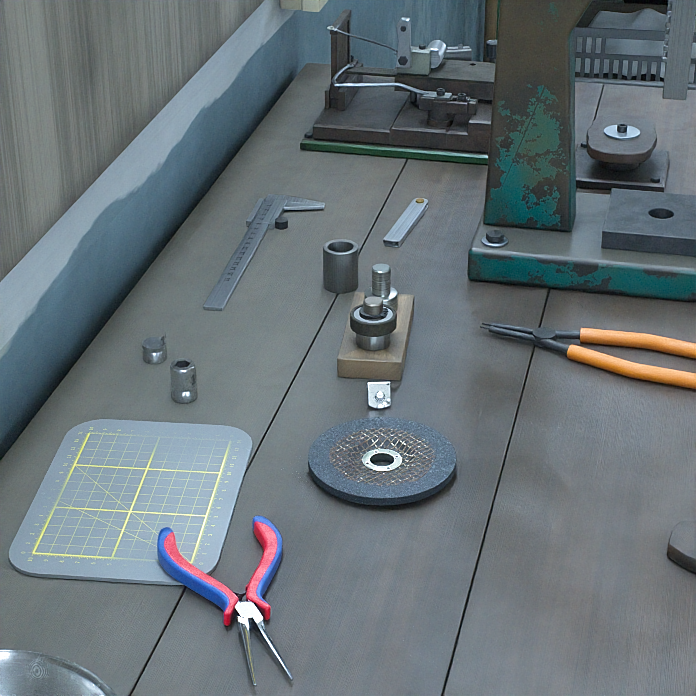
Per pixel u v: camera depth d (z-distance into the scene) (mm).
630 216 1319
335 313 1269
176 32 1291
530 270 1299
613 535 1004
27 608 943
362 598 950
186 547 990
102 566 973
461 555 987
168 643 914
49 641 916
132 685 883
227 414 1135
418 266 1343
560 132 1288
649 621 929
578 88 1724
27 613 939
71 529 1007
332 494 1046
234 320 1260
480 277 1313
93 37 1118
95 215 1246
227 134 1574
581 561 981
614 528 1011
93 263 1253
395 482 1040
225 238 1394
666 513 1025
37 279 1147
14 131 1005
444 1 2776
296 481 1060
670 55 1248
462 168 1530
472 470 1070
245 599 949
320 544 997
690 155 1556
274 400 1152
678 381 1160
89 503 1033
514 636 918
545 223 1329
